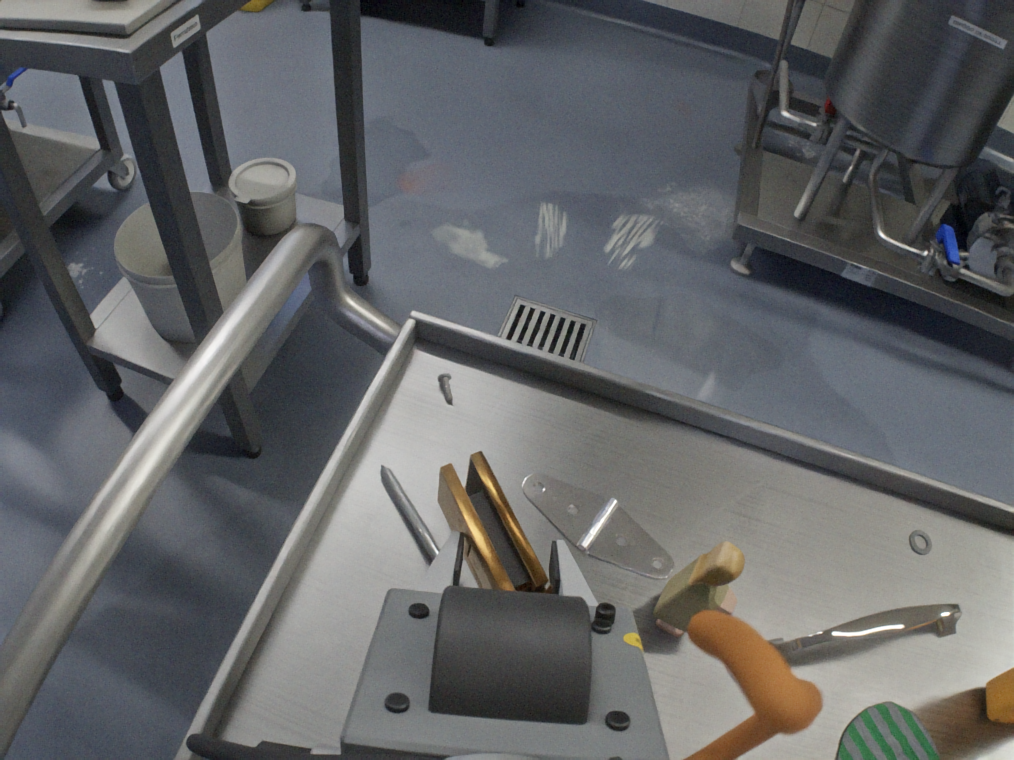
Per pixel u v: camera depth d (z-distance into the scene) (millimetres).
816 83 2503
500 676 157
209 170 1473
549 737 151
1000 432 1511
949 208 1714
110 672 1037
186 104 2046
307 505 384
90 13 635
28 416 1318
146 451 307
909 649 374
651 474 438
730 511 426
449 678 157
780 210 1696
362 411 425
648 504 425
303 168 1870
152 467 307
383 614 195
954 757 331
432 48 2348
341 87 1201
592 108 2179
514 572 276
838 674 364
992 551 418
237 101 2066
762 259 1799
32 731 951
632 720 158
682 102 2267
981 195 1555
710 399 1496
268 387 1419
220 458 1309
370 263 1589
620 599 386
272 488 1282
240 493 1268
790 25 1784
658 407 460
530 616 168
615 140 2074
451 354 484
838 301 1730
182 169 811
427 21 2485
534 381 475
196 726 305
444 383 461
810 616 386
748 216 1664
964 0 1056
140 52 623
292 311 1286
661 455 448
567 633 164
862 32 1290
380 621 192
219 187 1493
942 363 1633
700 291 1699
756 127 1939
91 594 276
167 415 320
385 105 2093
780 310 1686
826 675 363
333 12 1086
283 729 327
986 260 1502
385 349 484
